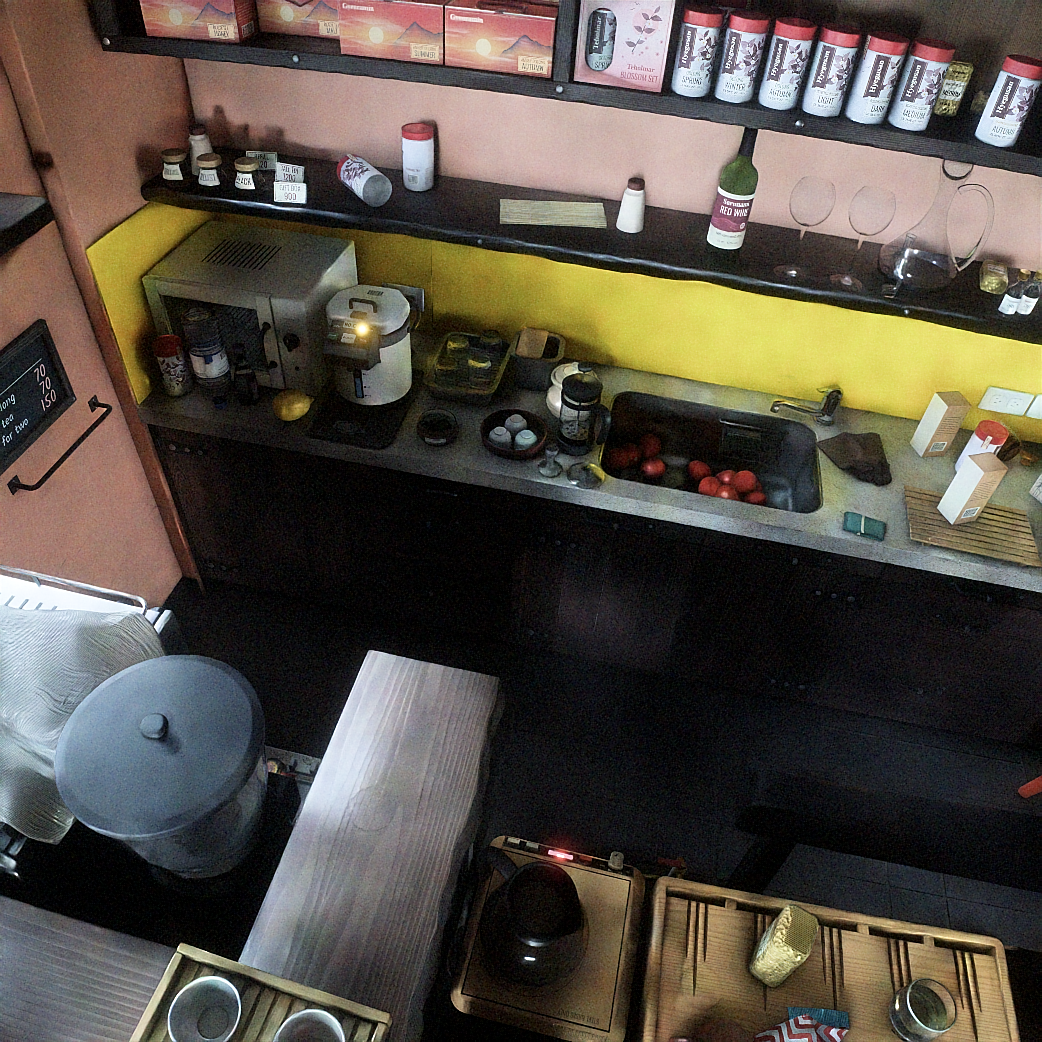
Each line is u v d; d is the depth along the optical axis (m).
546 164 1.857
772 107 1.407
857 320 1.959
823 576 1.894
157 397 1.981
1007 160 1.359
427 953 0.751
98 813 0.675
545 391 2.097
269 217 1.789
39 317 1.631
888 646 2.018
